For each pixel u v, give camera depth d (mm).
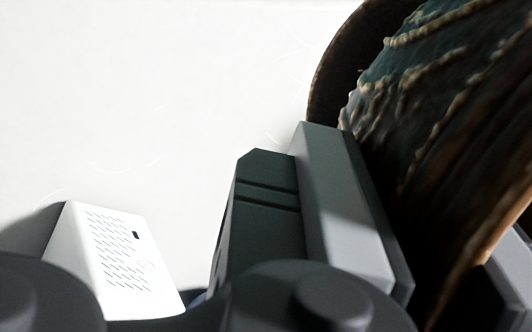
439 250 53
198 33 301
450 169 56
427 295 53
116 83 296
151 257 297
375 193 58
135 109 307
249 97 331
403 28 84
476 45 62
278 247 52
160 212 344
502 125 52
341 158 65
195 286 383
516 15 60
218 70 315
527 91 51
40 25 269
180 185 341
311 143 67
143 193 333
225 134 336
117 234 302
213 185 350
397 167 65
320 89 131
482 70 59
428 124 63
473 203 51
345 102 129
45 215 316
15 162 295
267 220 56
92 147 308
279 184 64
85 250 276
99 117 301
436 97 63
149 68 299
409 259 57
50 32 272
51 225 320
